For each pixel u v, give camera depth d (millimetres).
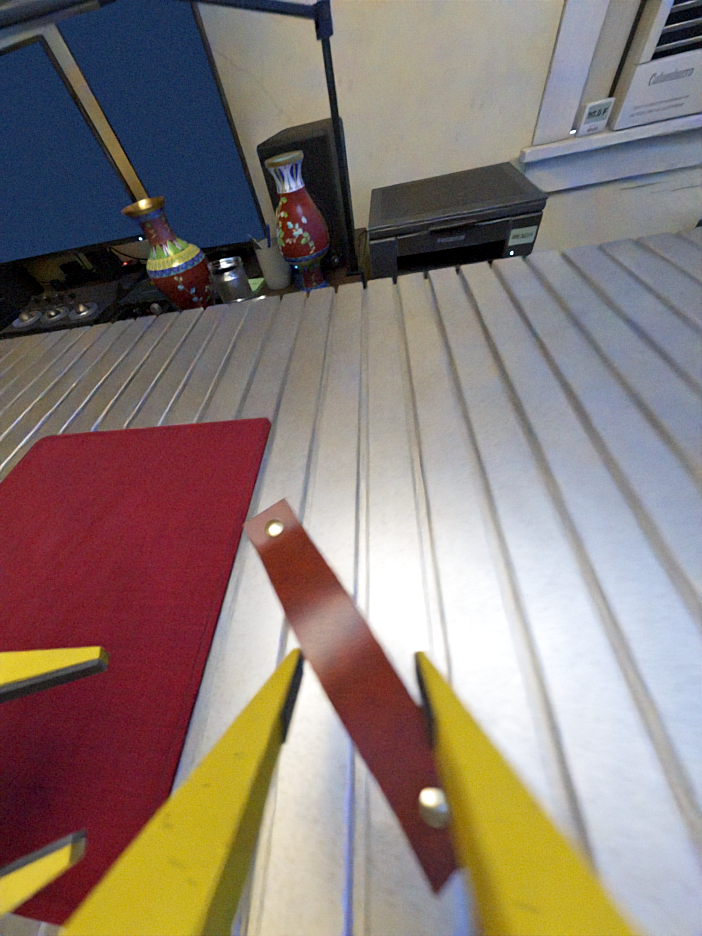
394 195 784
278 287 825
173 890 51
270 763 84
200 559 236
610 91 808
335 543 228
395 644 183
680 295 332
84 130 729
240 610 211
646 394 261
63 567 253
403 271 754
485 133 858
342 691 111
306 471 276
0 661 93
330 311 452
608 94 816
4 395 464
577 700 155
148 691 187
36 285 1175
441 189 746
